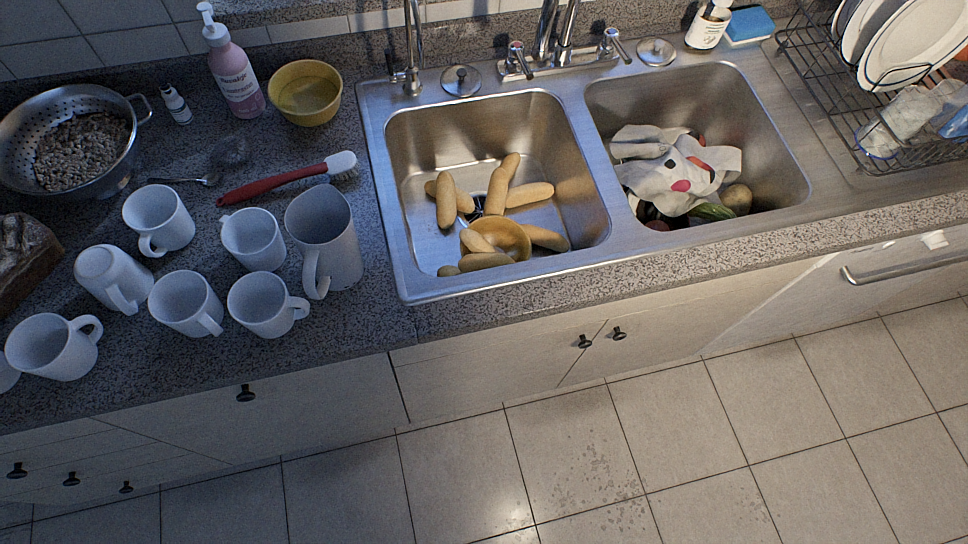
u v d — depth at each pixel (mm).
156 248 916
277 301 874
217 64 925
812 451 1719
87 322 777
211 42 891
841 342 1884
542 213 1205
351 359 956
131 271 832
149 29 949
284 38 1031
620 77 1134
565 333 1139
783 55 1184
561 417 1730
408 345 895
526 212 1204
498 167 1162
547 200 1220
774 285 1205
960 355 1883
